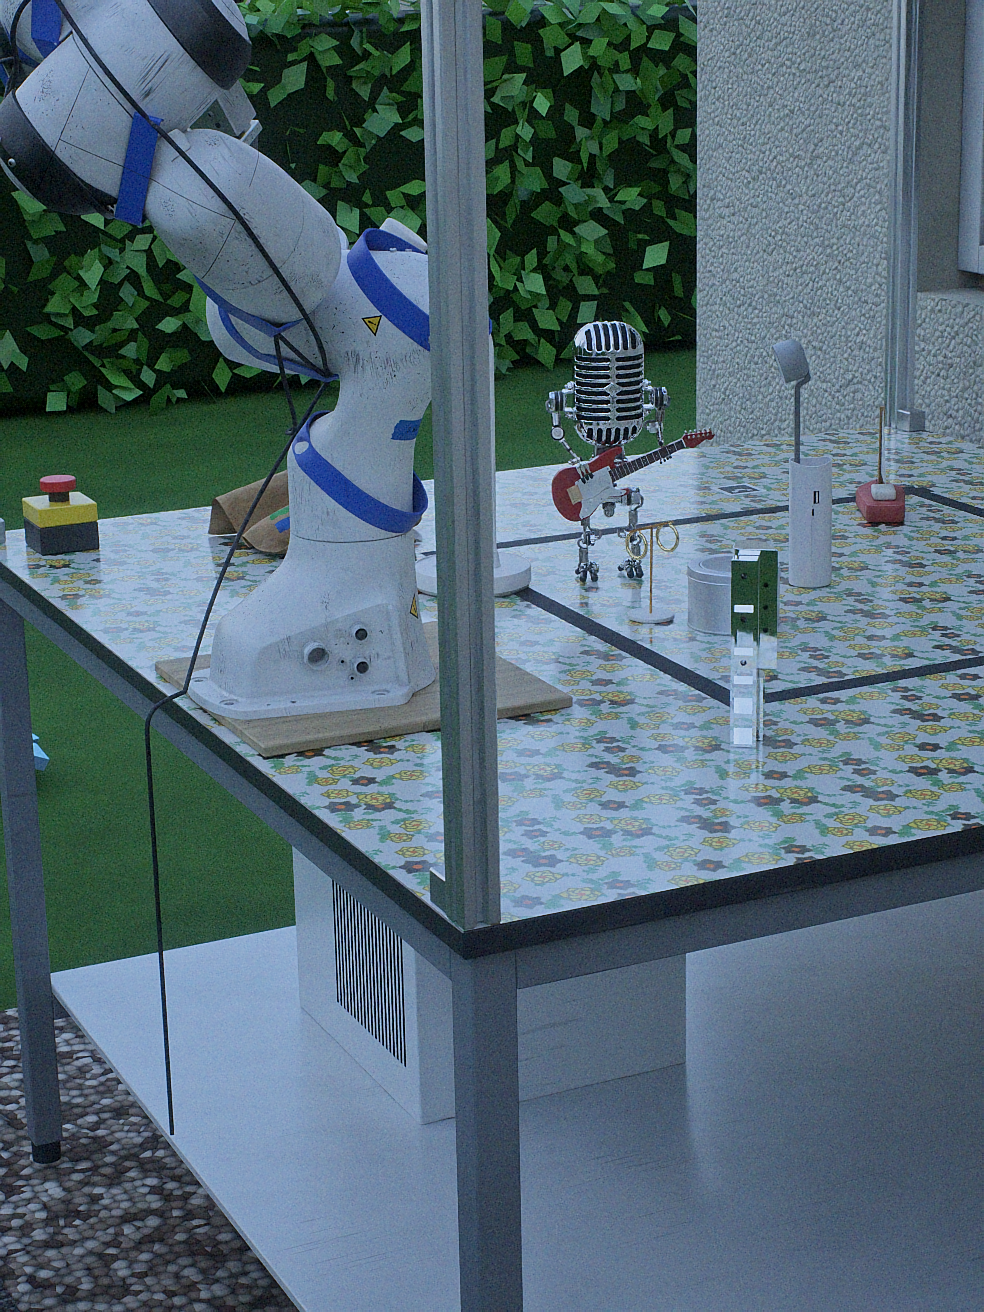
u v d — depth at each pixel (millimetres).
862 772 2024
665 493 3039
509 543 2806
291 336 2132
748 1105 2687
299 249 1988
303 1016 2932
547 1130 2641
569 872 1823
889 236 3345
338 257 2044
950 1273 2344
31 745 2951
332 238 2035
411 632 2221
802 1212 2461
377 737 2131
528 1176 2544
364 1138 2632
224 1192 2525
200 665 2324
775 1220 2447
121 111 1883
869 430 3390
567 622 2482
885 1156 2569
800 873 1834
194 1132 2653
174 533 2890
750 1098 2702
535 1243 2414
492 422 2577
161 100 1887
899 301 3348
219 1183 2544
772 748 2088
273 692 2183
